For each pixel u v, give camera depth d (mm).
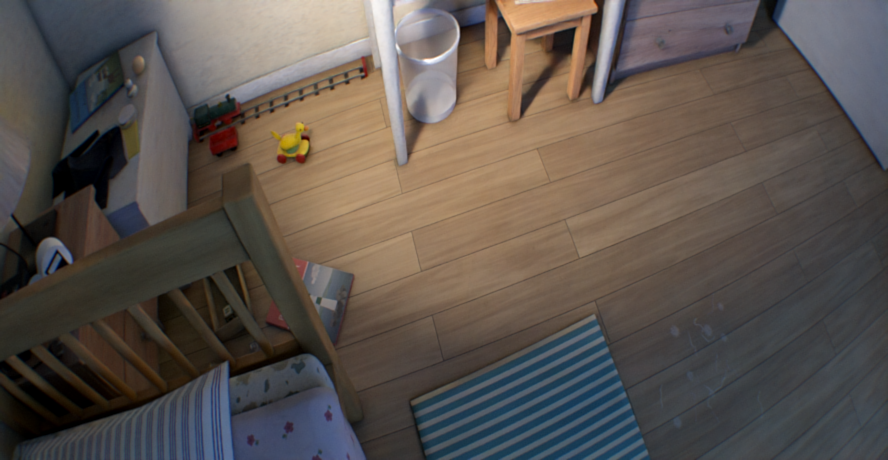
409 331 1523
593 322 1501
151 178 1398
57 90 1435
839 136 1788
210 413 798
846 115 1841
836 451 1261
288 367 934
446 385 1443
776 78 1923
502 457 1356
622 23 1687
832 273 1523
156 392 1009
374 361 1488
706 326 1481
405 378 1464
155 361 1323
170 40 1619
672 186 1698
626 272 1572
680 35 1777
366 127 1846
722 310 1499
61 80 1469
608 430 1365
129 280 724
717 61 1956
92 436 751
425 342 1507
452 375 1463
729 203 1662
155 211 1392
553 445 1362
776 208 1647
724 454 1312
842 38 1715
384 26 1341
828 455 1260
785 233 1602
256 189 705
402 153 1731
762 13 2110
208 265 771
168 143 1590
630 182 1709
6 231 1054
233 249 766
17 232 1054
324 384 945
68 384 966
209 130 1891
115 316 1136
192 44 1672
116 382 926
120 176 1283
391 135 1825
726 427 1344
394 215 1688
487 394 1428
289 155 1782
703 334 1471
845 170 1712
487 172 1744
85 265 668
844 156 1743
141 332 1272
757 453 1300
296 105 1911
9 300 646
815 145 1767
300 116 1887
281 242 815
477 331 1515
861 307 1457
